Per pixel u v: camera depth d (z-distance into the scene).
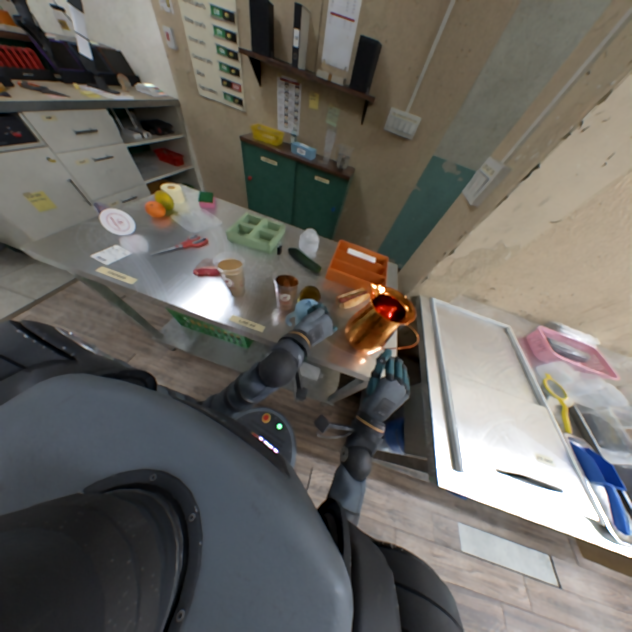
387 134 1.427
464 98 1.197
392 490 1.079
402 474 1.136
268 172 1.629
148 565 0.056
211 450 0.101
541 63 1.034
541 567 1.028
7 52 1.048
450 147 1.384
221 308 0.566
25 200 1.079
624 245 0.662
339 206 1.699
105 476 0.087
